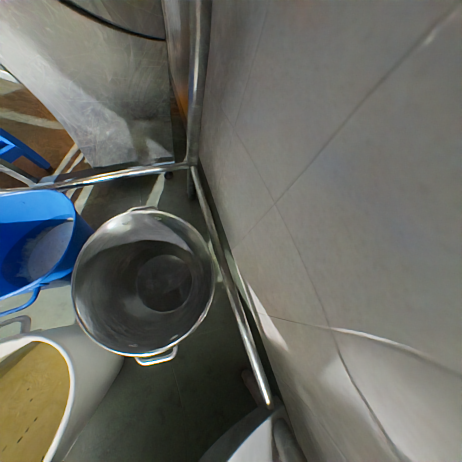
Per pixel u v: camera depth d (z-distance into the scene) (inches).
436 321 3.31
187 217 24.91
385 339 4.29
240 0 7.38
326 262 6.47
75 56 9.87
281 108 6.90
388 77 3.21
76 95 11.52
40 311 14.75
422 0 2.91
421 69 2.88
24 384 10.52
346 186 4.98
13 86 30.66
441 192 2.86
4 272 11.88
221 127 14.46
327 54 4.21
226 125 13.31
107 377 10.41
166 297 19.10
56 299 15.57
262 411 9.68
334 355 6.41
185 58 22.12
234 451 8.24
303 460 7.57
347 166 4.76
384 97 3.31
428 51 2.83
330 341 6.60
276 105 7.15
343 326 5.83
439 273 3.09
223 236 21.80
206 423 13.59
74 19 8.92
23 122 26.62
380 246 4.17
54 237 15.27
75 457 11.76
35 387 10.51
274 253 10.50
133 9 9.04
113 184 24.69
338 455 7.66
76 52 9.75
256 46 7.02
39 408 10.22
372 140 3.78
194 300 15.31
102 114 13.75
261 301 14.00
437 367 3.54
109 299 12.47
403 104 3.08
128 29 9.54
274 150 8.28
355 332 5.27
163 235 16.61
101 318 9.95
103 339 8.30
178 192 26.67
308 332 8.20
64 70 10.24
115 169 21.11
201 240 12.75
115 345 8.34
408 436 4.57
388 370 4.41
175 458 12.41
